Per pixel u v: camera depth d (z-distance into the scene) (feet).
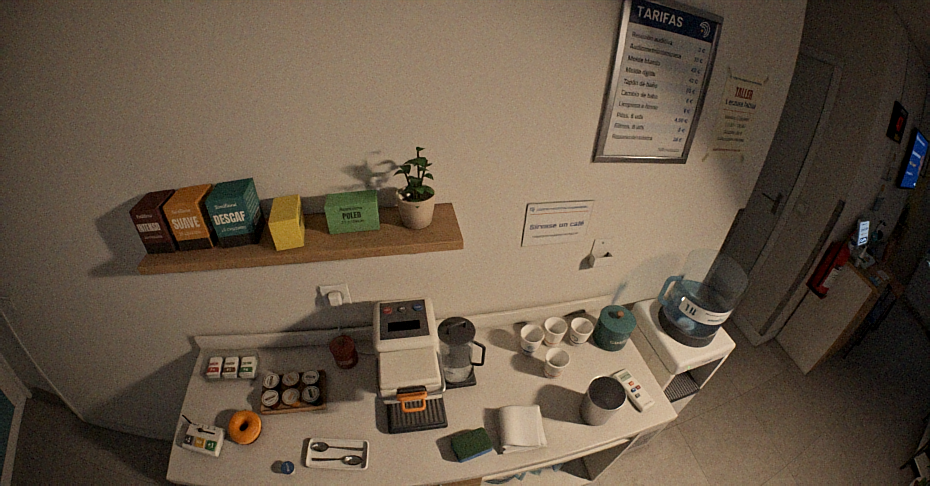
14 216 1.533
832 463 4.138
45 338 2.487
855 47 3.636
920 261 7.662
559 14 2.214
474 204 3.008
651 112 2.822
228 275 2.829
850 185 4.526
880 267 5.079
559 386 3.267
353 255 2.367
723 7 2.327
